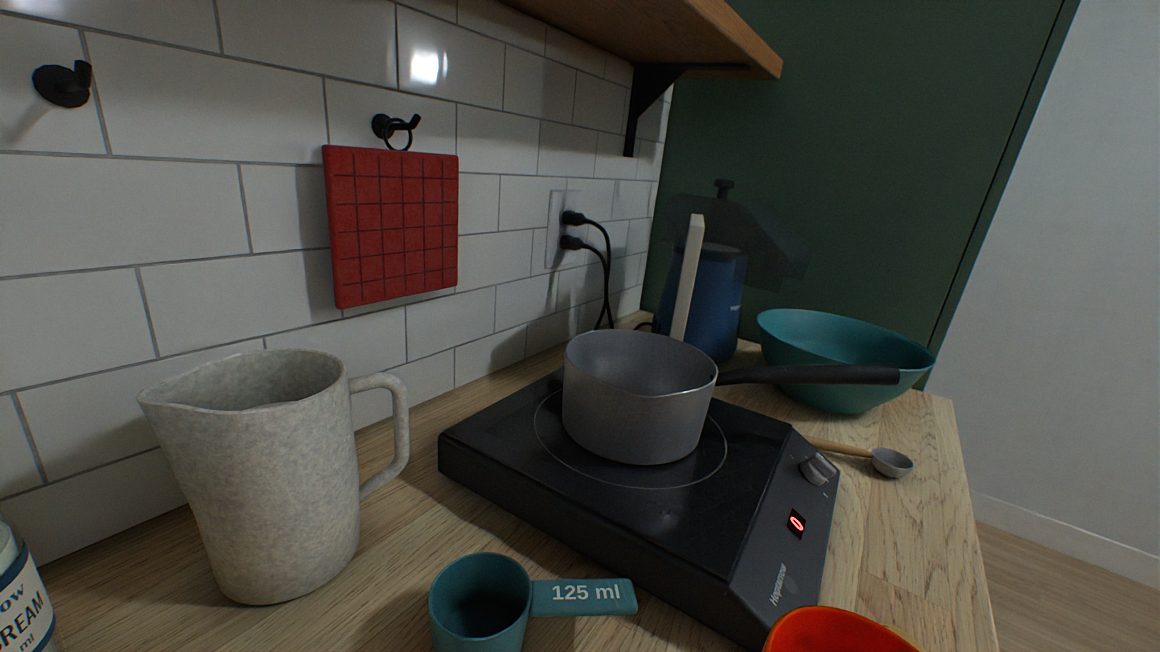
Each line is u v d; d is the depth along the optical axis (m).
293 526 0.320
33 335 0.311
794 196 0.884
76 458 0.346
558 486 0.406
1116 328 1.608
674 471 0.444
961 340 1.852
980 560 0.460
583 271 0.855
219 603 0.336
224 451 0.287
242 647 0.310
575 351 0.518
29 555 0.266
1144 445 1.639
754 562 0.362
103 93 0.307
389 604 0.350
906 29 0.740
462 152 0.557
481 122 0.568
